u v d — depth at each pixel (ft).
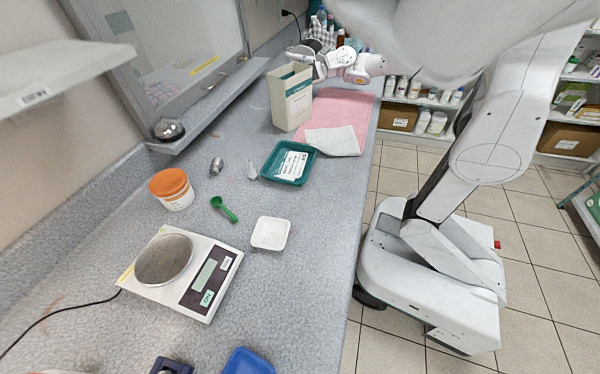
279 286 1.512
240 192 2.083
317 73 3.023
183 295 1.363
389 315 3.915
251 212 1.927
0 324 1.409
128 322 1.398
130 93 1.853
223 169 2.299
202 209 1.966
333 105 3.075
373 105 3.049
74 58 1.143
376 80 3.558
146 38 6.856
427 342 3.642
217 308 1.397
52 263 1.615
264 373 1.198
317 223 1.832
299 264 1.608
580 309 3.881
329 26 5.395
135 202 2.044
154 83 2.863
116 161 1.939
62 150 1.598
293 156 2.352
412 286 3.070
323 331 1.332
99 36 1.575
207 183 2.174
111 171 1.878
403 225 2.967
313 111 2.988
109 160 1.913
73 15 1.450
